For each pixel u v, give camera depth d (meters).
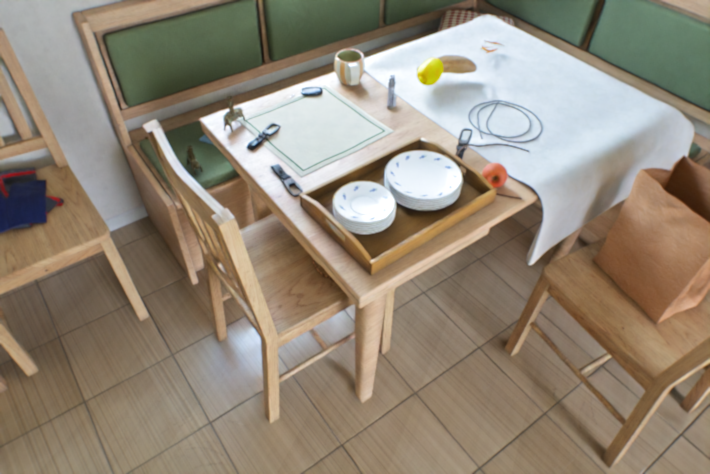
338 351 1.870
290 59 2.220
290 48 2.147
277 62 2.190
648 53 2.051
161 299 2.010
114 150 2.043
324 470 1.588
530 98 1.646
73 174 1.805
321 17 2.145
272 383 1.527
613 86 1.684
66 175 1.799
